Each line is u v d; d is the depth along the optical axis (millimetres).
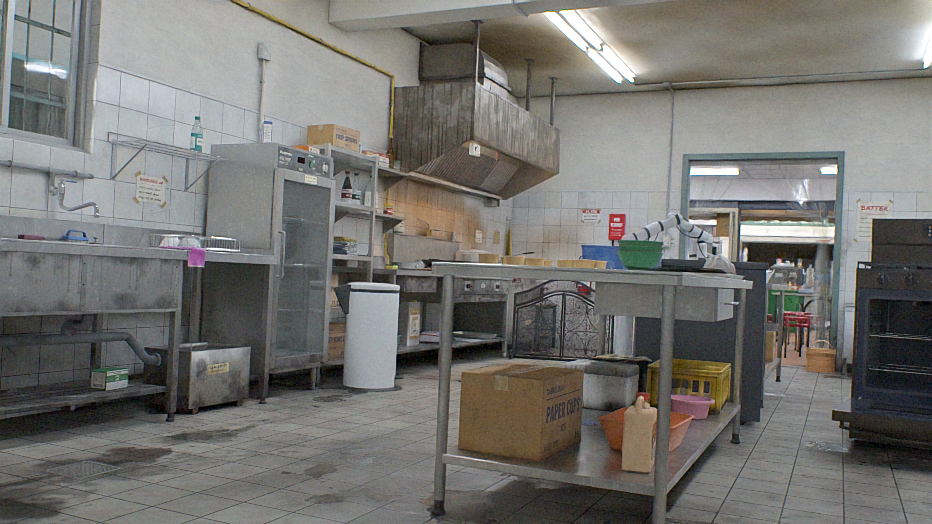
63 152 4045
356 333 5257
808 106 8232
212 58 4970
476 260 7544
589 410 3638
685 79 8328
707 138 8645
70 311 3374
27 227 3815
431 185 7669
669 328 2326
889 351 4565
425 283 6325
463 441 2694
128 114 4404
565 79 8571
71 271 3373
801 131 8253
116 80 4322
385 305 5271
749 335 4568
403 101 6889
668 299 2328
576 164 9248
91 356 4161
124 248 3616
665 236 8763
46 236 3909
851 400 4085
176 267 3908
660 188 8839
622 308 3128
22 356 3883
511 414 2618
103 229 4216
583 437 3006
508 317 7914
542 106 9443
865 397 4175
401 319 6454
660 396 2331
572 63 7923
